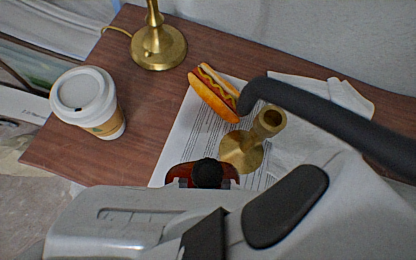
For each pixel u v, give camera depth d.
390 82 0.545
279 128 0.273
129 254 0.112
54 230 0.116
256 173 0.429
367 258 0.056
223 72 0.505
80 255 0.110
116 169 0.403
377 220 0.058
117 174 0.400
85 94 0.300
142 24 0.529
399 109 0.527
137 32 0.497
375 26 0.433
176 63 0.489
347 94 0.482
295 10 0.456
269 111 0.288
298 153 0.416
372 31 0.442
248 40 0.548
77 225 0.119
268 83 0.060
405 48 0.462
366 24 0.433
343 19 0.437
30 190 1.131
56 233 0.113
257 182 0.423
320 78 0.531
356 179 0.057
